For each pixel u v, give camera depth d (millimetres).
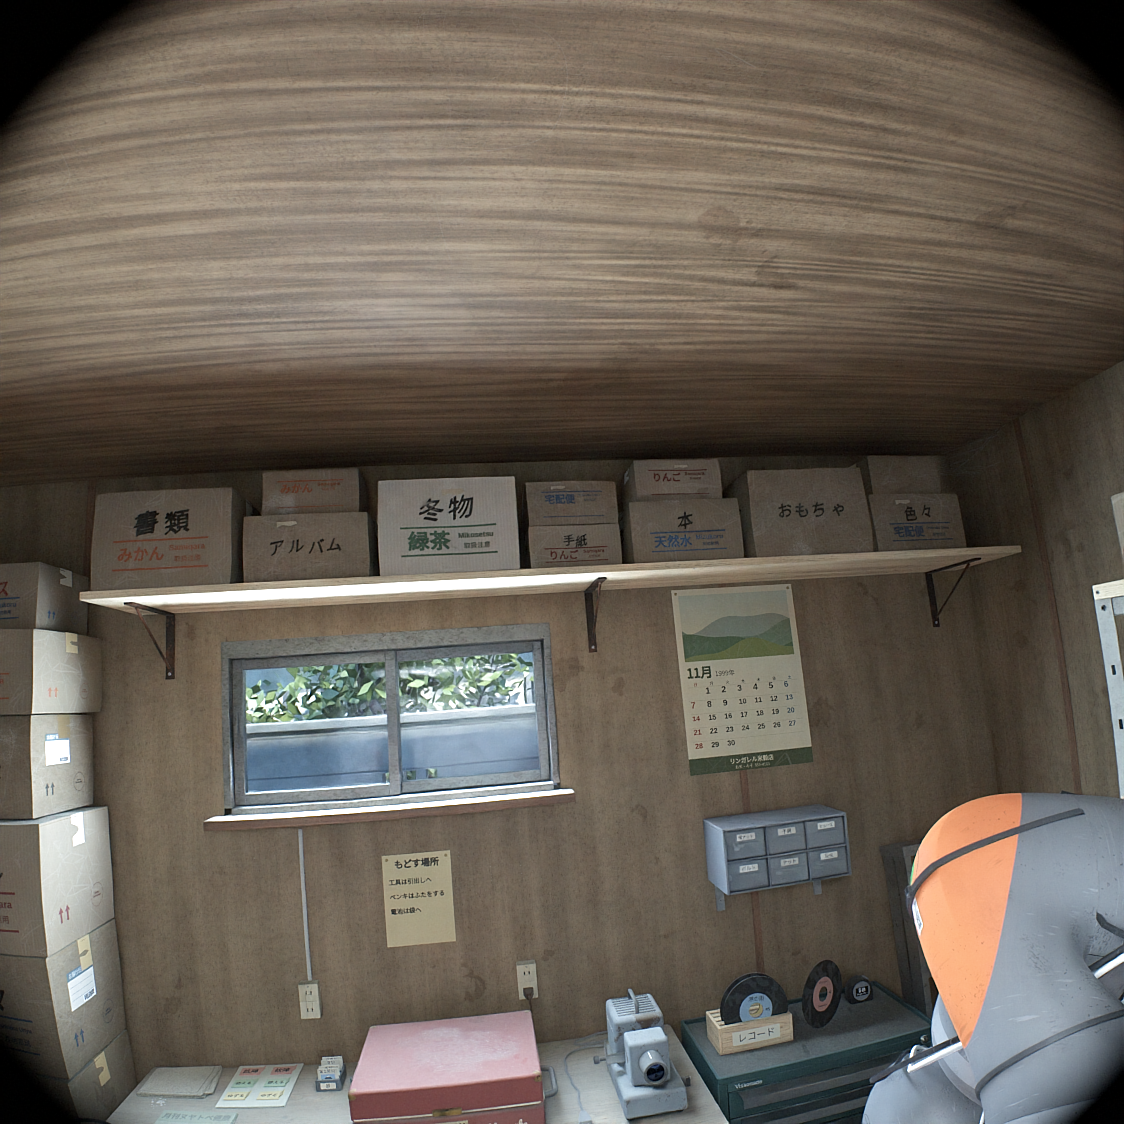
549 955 1659
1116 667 1055
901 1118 580
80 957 1309
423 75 644
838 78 671
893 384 1523
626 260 1005
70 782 1439
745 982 1518
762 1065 1401
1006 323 1241
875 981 1724
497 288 1053
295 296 1017
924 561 1774
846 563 1703
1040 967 342
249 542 1481
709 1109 1262
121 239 822
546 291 1073
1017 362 1420
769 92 693
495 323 1157
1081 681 1600
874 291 1123
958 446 2007
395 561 1502
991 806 447
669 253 994
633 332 1224
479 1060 1290
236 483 1756
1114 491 1473
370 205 835
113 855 1546
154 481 1725
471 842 1683
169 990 1507
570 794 1671
